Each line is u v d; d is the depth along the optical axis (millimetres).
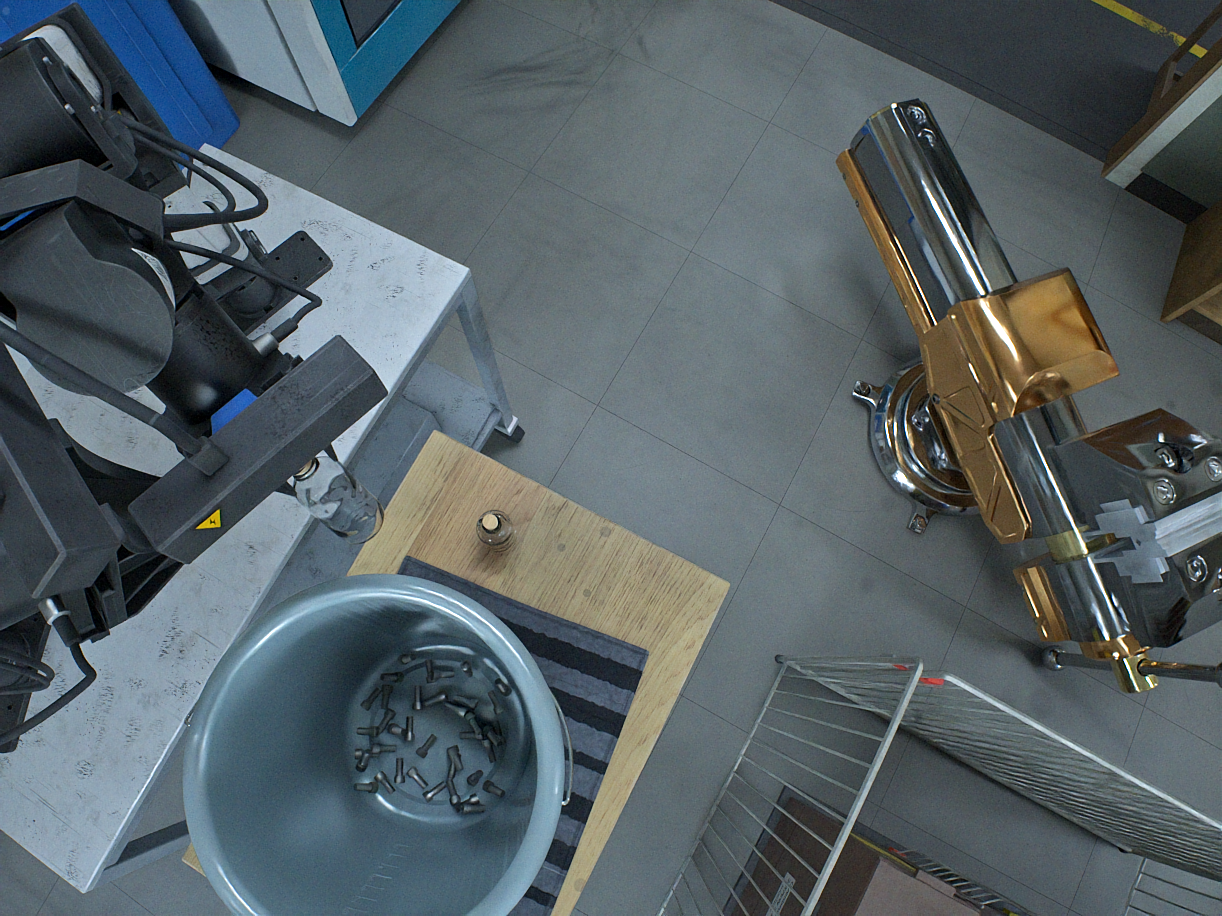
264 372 376
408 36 1670
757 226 1701
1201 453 982
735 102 1802
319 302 401
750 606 1459
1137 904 1307
